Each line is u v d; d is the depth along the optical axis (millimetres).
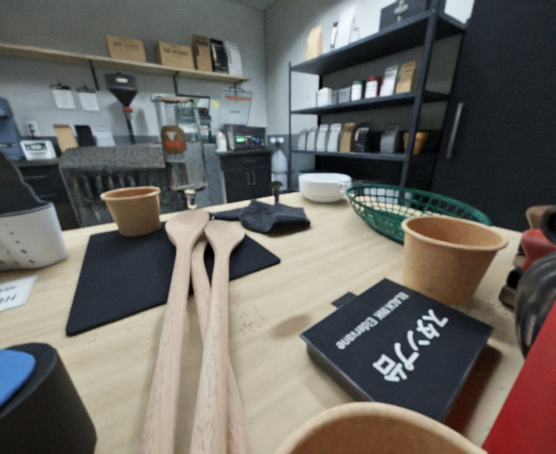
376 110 1840
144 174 1311
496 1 1057
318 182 462
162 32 2258
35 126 1973
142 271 242
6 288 220
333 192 467
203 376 109
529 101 1039
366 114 1918
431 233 232
